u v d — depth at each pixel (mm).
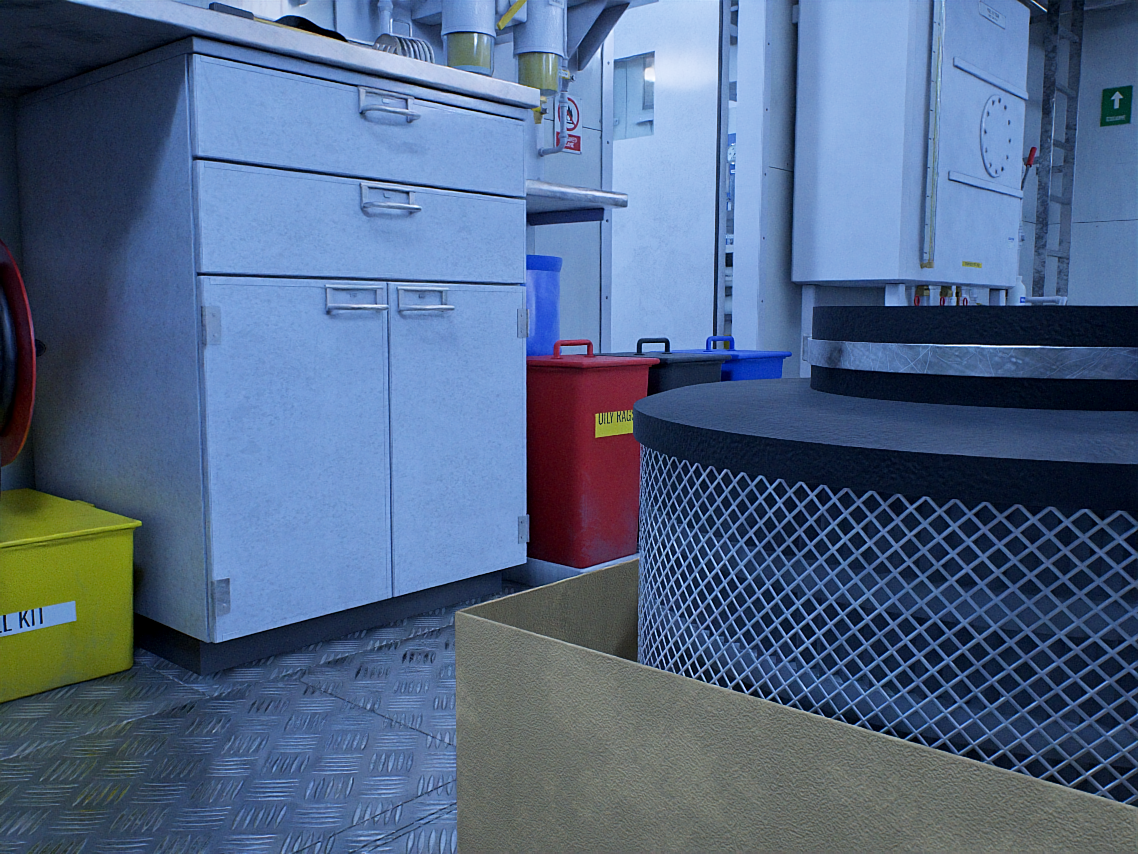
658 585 395
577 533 1952
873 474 290
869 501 301
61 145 1624
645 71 6509
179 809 1087
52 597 1409
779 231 3677
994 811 269
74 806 1093
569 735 371
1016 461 270
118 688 1436
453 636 1674
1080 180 5687
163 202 1423
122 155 1491
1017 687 281
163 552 1507
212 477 1408
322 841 1023
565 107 2634
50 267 1690
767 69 3521
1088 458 266
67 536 1410
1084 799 254
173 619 1504
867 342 371
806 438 306
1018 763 281
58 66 1519
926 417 322
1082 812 255
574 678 367
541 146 2703
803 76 3567
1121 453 267
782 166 3657
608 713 357
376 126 1571
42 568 1395
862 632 306
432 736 1280
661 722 342
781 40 3587
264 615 1488
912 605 291
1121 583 269
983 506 278
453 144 1690
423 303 1668
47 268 1698
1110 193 5593
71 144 1600
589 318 2924
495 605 423
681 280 3787
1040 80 5649
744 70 3557
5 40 1374
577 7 2683
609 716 357
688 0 3667
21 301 1394
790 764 310
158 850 1004
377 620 1722
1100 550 268
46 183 1673
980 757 287
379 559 1640
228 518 1432
